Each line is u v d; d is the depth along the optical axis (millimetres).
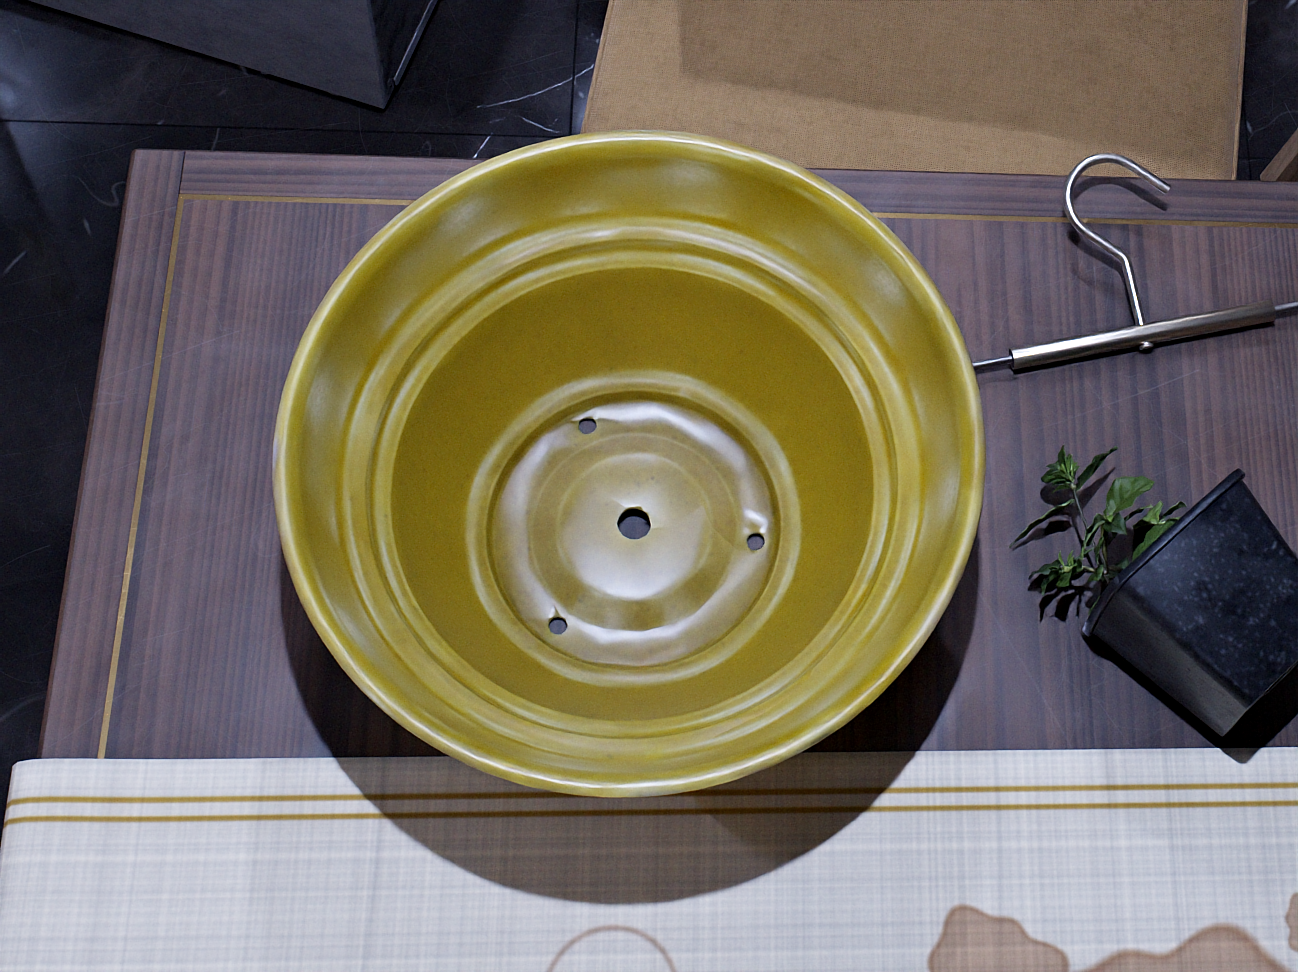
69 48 2203
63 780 1181
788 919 1195
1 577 1967
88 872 1165
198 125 2182
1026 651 1276
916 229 1387
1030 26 1778
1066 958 1202
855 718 1248
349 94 2188
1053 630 1283
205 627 1230
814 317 1270
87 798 1180
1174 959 1208
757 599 1262
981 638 1276
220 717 1210
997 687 1265
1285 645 1211
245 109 2195
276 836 1184
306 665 1227
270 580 1246
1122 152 1738
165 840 1177
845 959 1189
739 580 1271
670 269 1278
